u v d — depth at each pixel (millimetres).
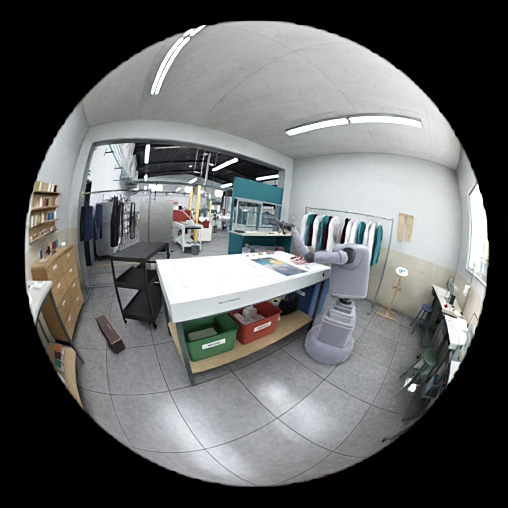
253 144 3152
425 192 1560
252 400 913
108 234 3014
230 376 1143
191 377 932
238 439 527
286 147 3256
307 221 3205
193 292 888
